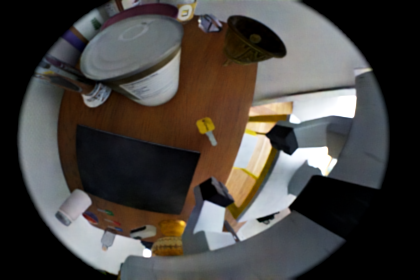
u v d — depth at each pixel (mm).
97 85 89
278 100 576
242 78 163
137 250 489
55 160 87
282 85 400
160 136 152
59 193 73
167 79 76
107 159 126
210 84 154
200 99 155
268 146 1246
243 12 84
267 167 263
